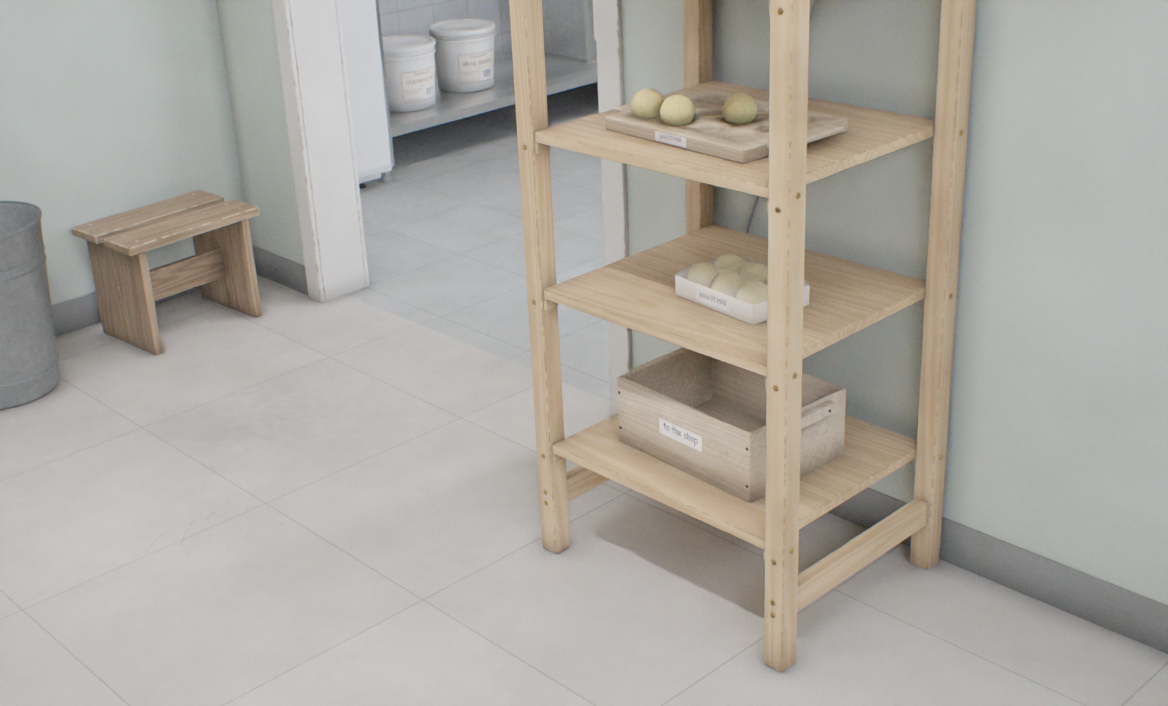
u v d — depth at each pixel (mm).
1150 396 1922
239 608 2242
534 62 2030
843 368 2303
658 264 2231
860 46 2090
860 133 1971
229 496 2575
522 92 2049
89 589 2313
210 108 3437
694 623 2146
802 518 2021
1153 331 1890
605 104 2503
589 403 2854
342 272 3444
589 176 4271
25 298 2903
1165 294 1862
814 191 2235
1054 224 1948
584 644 2111
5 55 3067
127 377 3080
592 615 2178
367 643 2140
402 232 3879
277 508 2526
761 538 1976
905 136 1950
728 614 2164
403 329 3252
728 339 1951
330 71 3273
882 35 2057
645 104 2010
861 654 2056
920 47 2017
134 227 3206
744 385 2302
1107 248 1902
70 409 2945
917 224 2112
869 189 2157
